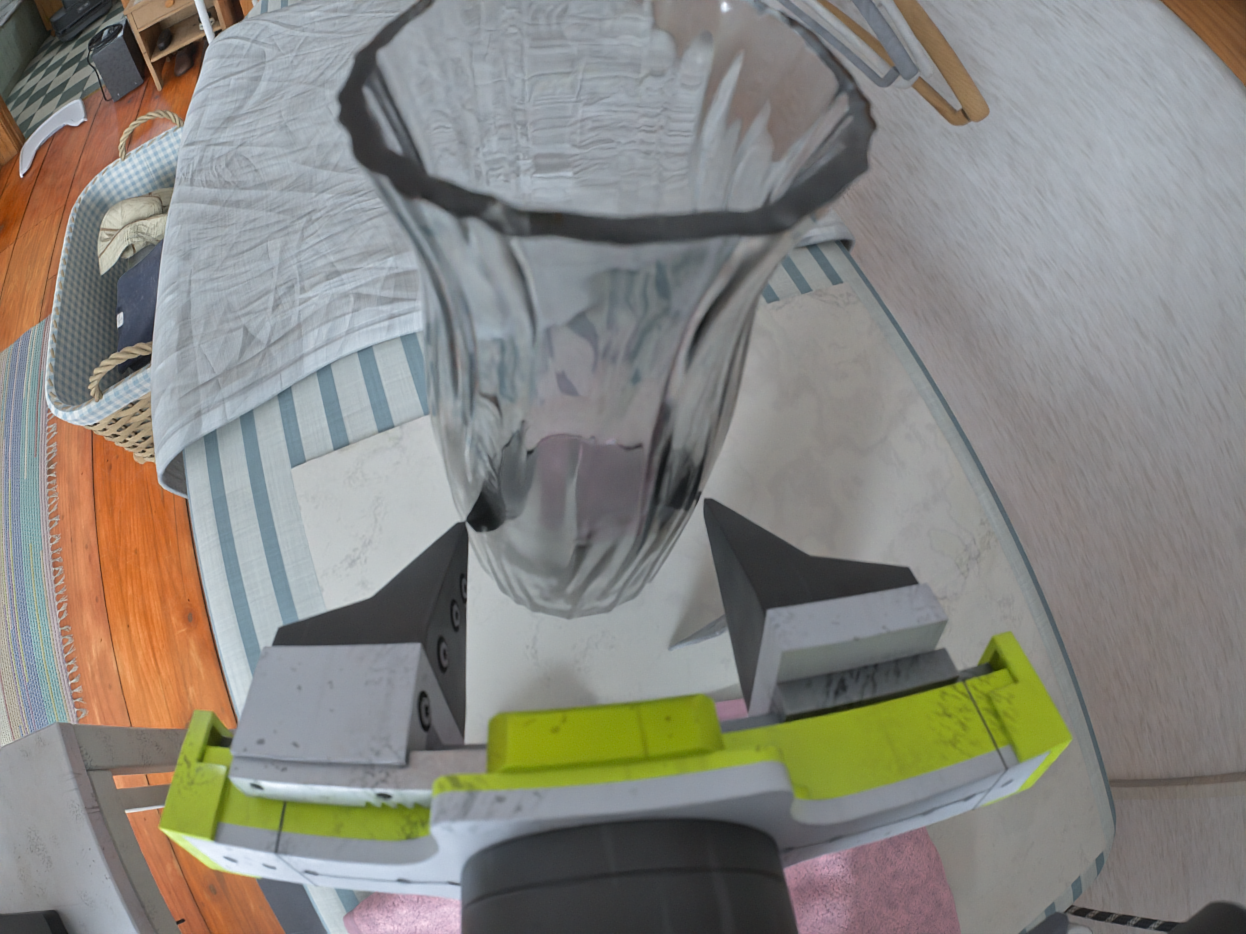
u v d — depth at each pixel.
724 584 0.159
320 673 0.109
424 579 0.142
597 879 0.070
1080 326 0.354
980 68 0.329
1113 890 0.391
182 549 1.040
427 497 0.251
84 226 0.585
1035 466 0.446
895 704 0.110
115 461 1.083
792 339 0.296
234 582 0.230
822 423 0.281
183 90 1.577
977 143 0.372
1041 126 0.308
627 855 0.073
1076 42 0.241
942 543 0.266
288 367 0.262
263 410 0.259
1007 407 0.457
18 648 0.883
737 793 0.078
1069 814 0.220
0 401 1.083
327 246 0.292
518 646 0.234
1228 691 0.268
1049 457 0.427
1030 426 0.438
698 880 0.071
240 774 0.090
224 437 0.252
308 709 0.102
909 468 0.278
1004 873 0.209
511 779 0.082
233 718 0.942
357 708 0.103
